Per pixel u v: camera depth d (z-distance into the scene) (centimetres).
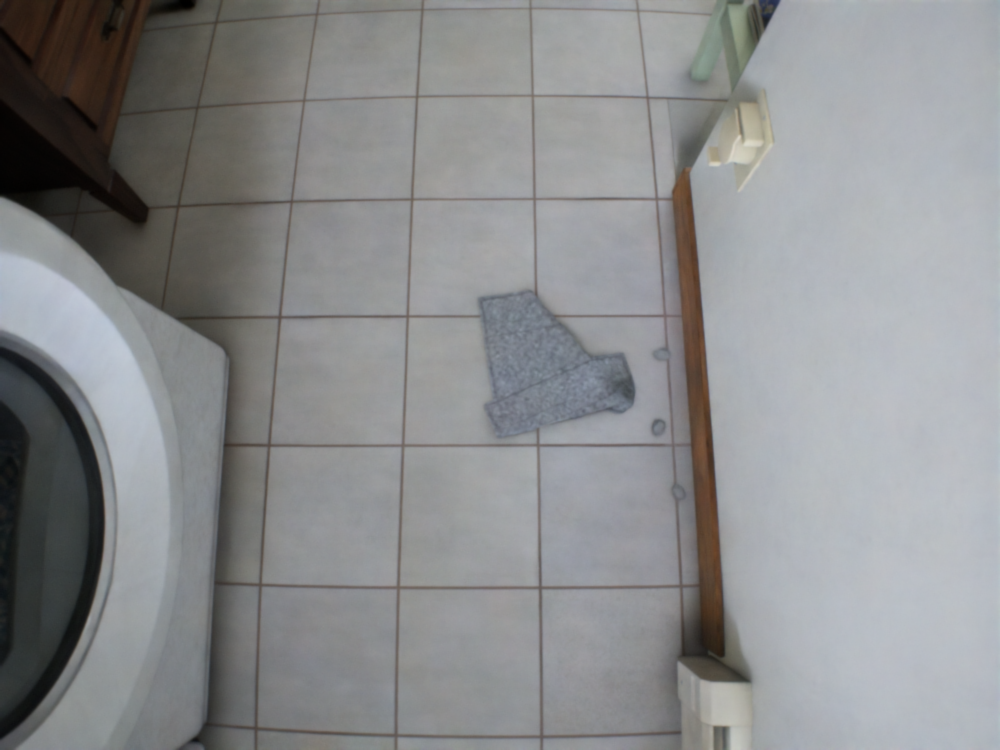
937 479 43.8
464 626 98.2
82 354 60.8
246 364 108.0
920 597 45.1
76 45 87.5
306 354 108.4
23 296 51.1
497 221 114.3
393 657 97.1
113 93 99.5
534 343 108.0
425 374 107.6
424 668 96.7
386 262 112.4
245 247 113.2
